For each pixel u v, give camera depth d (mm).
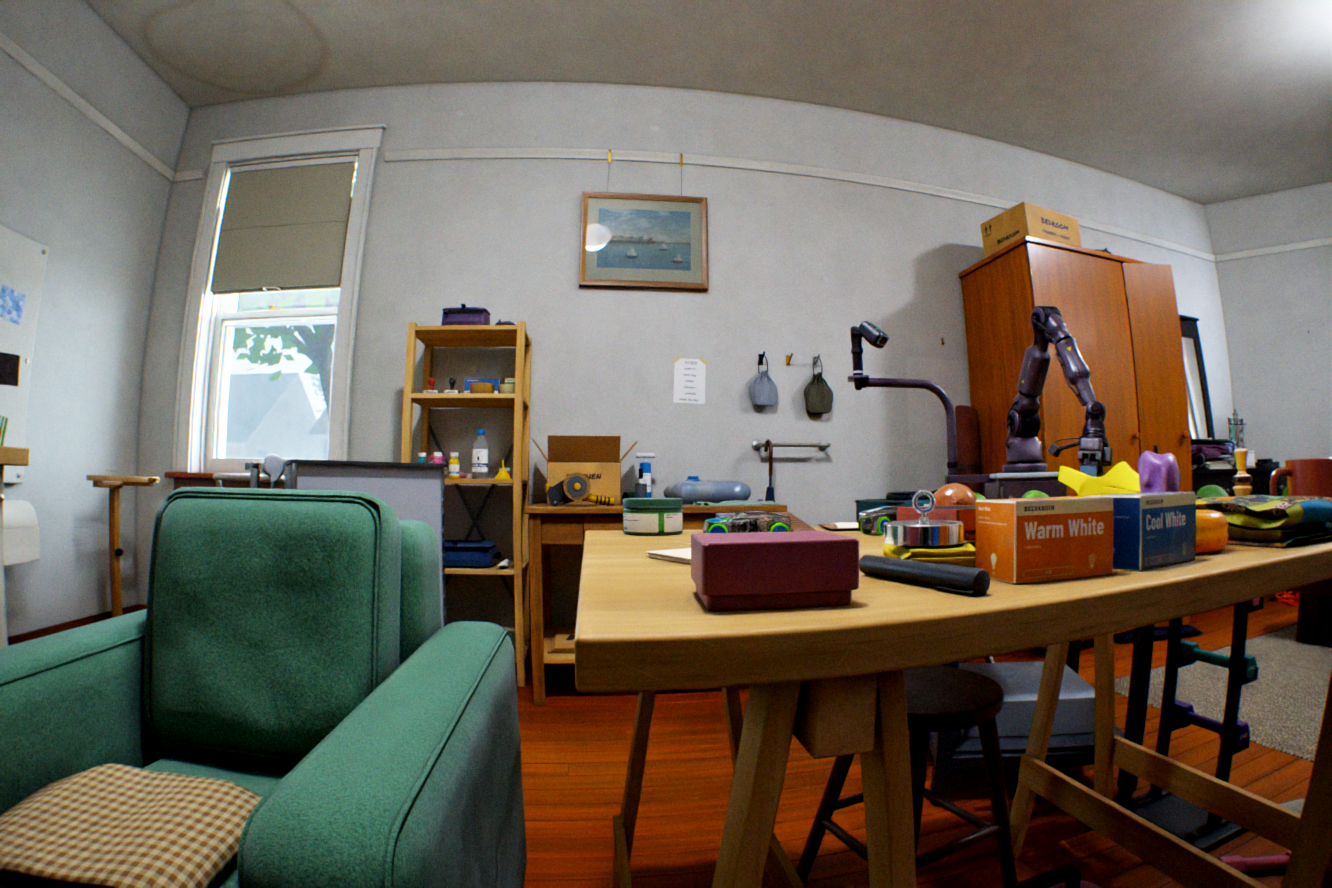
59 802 395
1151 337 2533
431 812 395
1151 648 1170
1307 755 1085
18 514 1482
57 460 1866
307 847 300
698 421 2837
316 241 2641
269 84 2520
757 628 318
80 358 1992
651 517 932
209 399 2598
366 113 2702
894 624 325
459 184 2750
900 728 377
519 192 2789
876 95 2918
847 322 2978
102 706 555
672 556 610
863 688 361
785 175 2990
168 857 370
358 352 2633
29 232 1619
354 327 2619
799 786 1478
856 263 3010
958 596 378
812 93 2950
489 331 2424
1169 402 2494
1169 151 2957
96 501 2111
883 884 382
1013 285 2616
